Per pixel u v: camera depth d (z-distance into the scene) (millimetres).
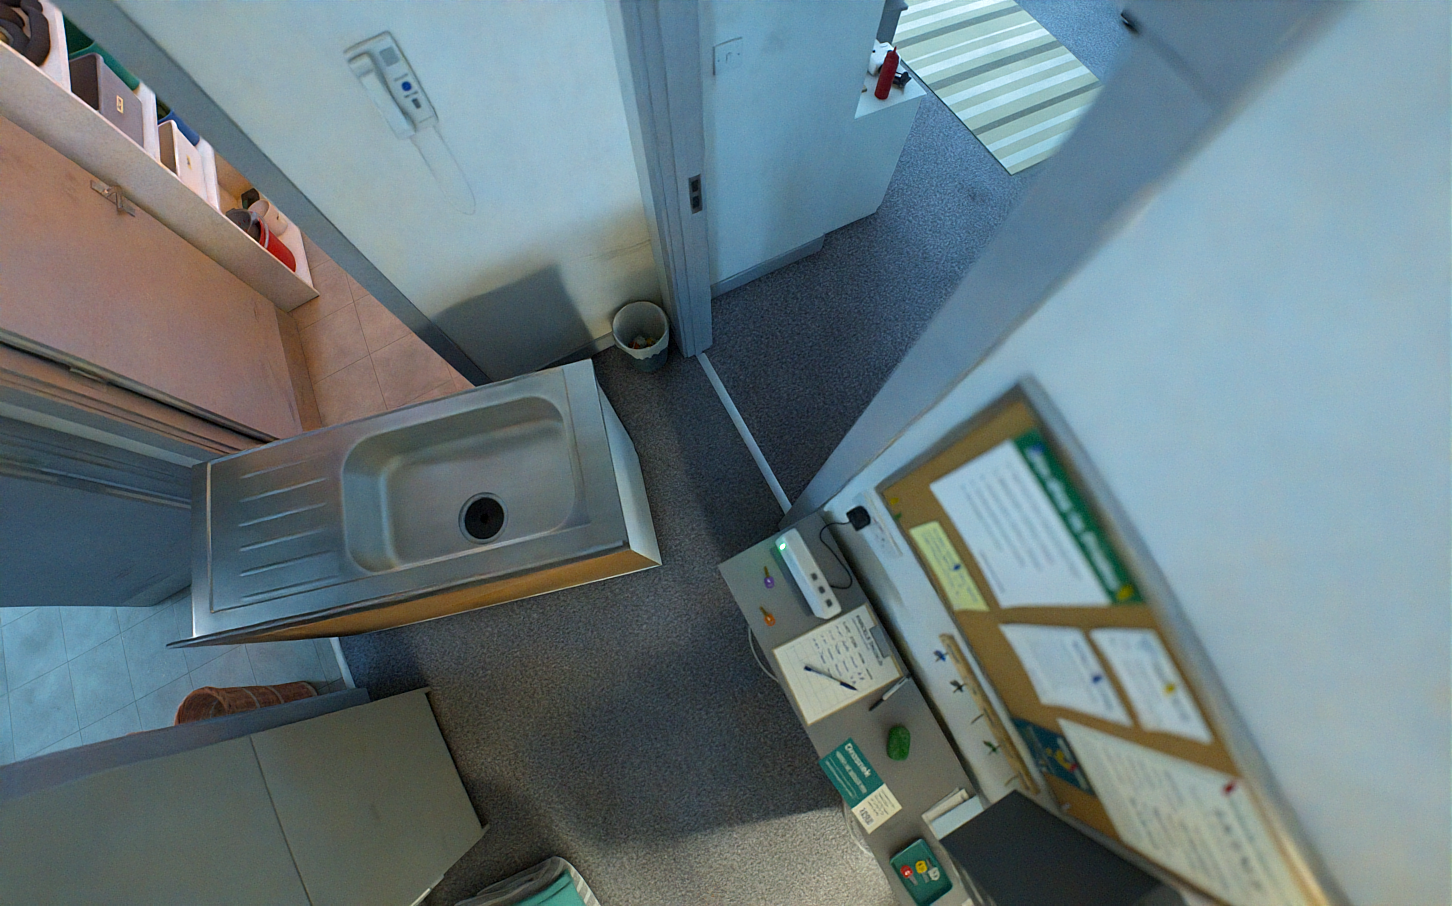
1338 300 220
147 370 1363
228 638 1232
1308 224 218
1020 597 637
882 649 1247
